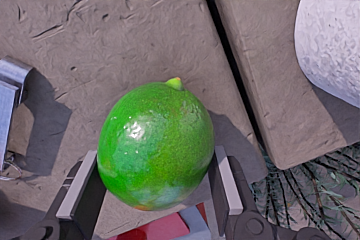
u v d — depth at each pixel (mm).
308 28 88
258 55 104
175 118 70
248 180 153
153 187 71
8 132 104
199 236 654
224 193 77
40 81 103
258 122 139
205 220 644
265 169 150
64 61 99
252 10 93
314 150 141
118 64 101
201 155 76
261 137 155
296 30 96
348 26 69
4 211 153
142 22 92
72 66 100
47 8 87
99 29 92
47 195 147
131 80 106
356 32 66
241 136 131
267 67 107
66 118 115
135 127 69
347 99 91
